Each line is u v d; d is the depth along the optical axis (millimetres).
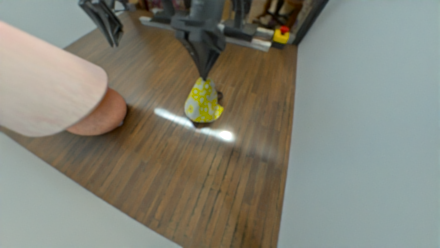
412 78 122
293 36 522
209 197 267
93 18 319
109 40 364
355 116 172
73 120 202
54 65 173
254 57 498
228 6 2684
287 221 228
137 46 529
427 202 87
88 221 190
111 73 446
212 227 241
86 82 210
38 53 160
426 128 101
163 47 525
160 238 224
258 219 248
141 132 336
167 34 576
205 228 240
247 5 415
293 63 486
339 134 189
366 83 172
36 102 162
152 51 511
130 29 601
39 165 268
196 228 239
